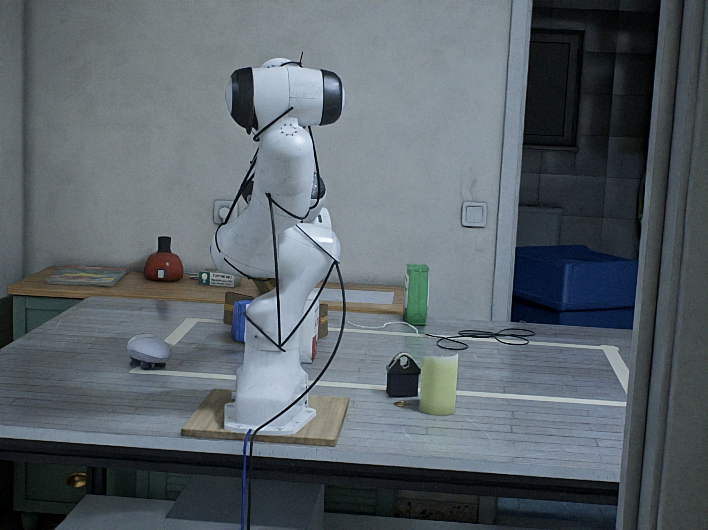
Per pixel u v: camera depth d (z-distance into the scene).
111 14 3.944
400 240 3.992
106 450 2.259
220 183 4.007
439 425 2.392
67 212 4.063
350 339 3.131
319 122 2.157
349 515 3.520
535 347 3.138
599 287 4.645
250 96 2.098
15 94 3.925
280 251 2.269
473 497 4.116
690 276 0.841
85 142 4.020
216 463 2.255
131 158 4.016
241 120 2.121
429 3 3.860
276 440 2.228
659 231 0.892
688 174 0.841
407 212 3.975
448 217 3.967
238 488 3.122
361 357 2.937
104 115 4.000
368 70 3.909
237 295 3.212
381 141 3.943
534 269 4.751
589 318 4.649
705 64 0.818
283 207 2.169
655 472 0.877
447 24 3.866
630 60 7.037
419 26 3.874
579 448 2.283
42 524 3.948
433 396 2.456
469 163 3.933
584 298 4.610
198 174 4.008
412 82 3.905
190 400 2.488
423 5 3.862
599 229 7.211
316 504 3.058
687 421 0.857
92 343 2.953
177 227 4.043
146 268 3.889
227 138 3.981
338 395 2.580
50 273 3.935
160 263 3.866
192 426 2.256
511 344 3.153
